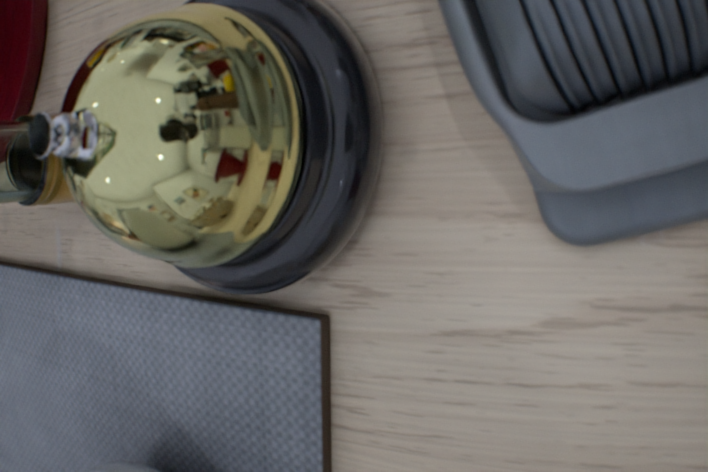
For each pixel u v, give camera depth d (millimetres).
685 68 100
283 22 138
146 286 196
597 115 106
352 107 135
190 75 114
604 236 121
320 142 136
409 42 141
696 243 117
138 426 200
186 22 121
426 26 139
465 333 145
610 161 107
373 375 159
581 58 95
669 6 85
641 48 91
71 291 208
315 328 158
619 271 126
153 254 133
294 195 138
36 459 243
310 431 164
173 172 116
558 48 96
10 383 243
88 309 204
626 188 117
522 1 98
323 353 160
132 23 123
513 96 126
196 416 185
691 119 99
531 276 135
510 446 143
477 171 138
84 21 197
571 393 134
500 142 135
